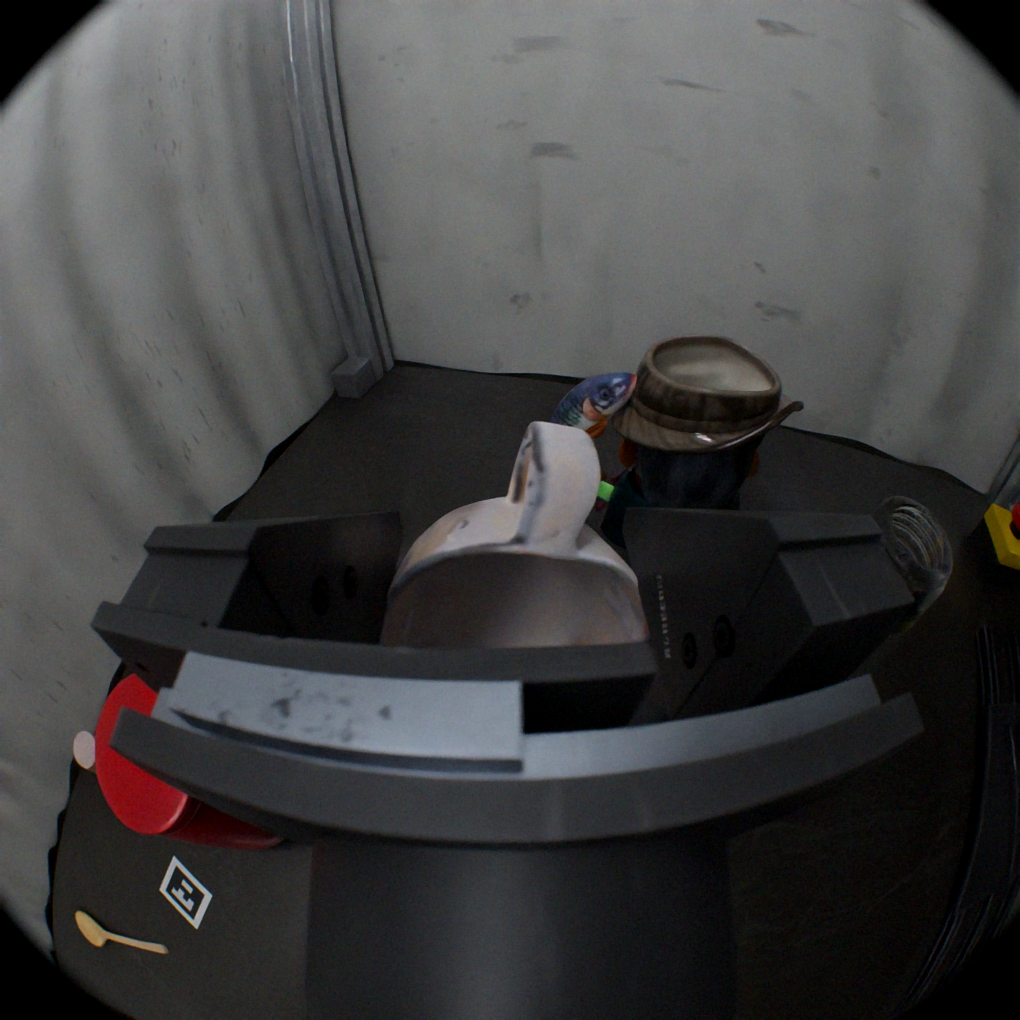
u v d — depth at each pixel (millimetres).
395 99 280
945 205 156
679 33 167
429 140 312
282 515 378
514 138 301
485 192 348
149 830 94
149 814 98
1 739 96
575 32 196
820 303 305
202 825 117
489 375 508
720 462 233
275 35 180
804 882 139
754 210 275
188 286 277
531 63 233
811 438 399
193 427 329
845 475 359
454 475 395
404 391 501
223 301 323
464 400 476
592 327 438
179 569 54
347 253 399
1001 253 136
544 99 263
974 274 178
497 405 464
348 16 191
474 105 276
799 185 234
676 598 100
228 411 364
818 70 133
